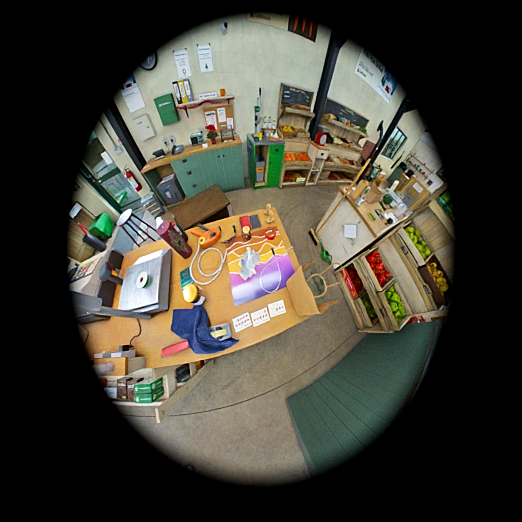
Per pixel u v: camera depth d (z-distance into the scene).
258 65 1.024
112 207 1.599
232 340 0.421
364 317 1.156
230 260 0.595
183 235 0.596
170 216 1.358
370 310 1.134
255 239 0.666
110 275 0.356
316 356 1.070
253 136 1.720
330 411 0.534
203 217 1.366
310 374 0.980
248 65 1.001
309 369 1.006
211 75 0.977
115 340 0.323
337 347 1.104
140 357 0.309
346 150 2.294
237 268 0.577
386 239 0.904
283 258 0.619
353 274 1.323
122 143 0.932
